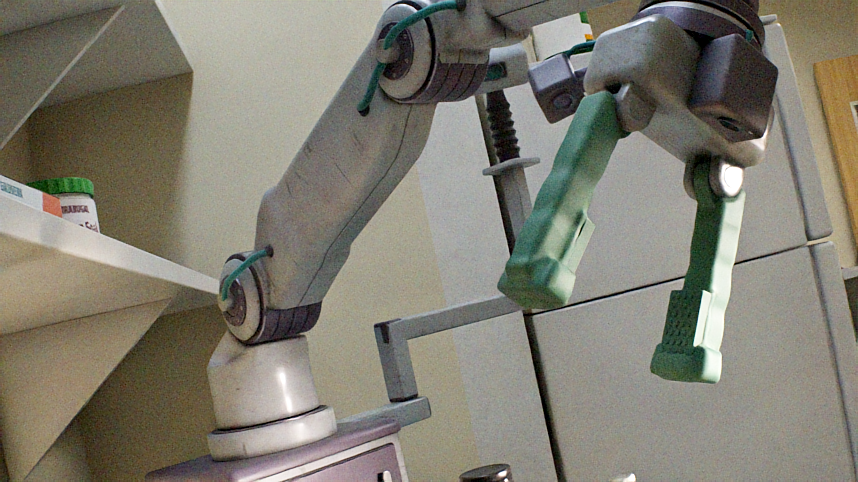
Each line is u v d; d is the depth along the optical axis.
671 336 0.410
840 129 4.926
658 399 1.556
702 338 0.399
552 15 0.529
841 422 1.586
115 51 1.264
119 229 1.427
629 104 0.382
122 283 0.777
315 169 0.700
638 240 1.579
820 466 1.574
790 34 5.122
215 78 1.464
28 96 1.083
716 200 0.414
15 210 0.442
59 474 1.239
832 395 1.589
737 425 1.566
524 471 1.453
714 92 0.369
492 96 1.191
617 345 1.558
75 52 1.093
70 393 1.055
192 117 1.455
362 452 0.828
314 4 1.491
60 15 1.081
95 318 1.067
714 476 1.553
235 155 1.456
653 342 1.565
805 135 1.630
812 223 1.617
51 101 1.405
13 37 1.087
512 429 1.458
